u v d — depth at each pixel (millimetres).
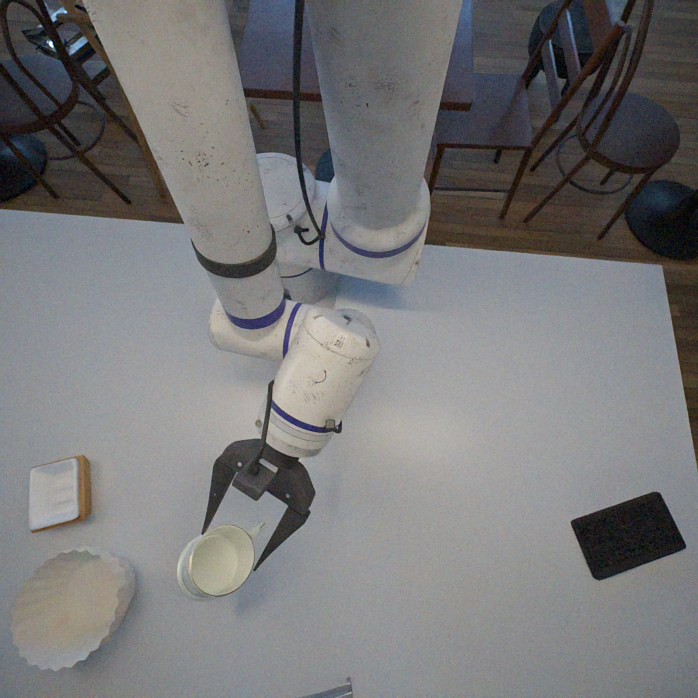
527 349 850
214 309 537
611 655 676
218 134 286
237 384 818
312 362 409
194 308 872
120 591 619
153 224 939
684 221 1817
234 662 667
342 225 541
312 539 728
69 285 886
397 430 792
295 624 685
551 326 867
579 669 669
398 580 708
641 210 1879
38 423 789
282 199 610
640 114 1511
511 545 728
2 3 1196
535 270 912
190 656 669
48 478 733
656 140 1470
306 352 412
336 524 736
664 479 768
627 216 1882
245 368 829
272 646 675
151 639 676
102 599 672
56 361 830
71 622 657
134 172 1950
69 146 1568
